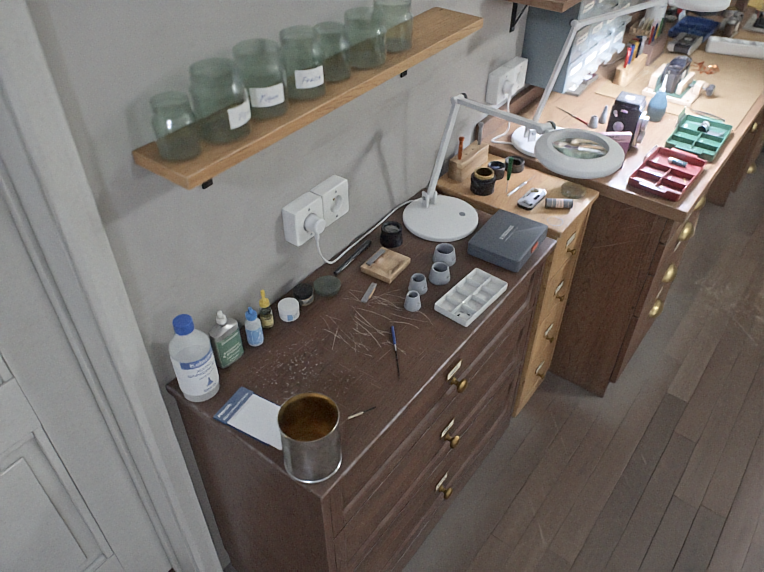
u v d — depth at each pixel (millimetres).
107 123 910
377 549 1451
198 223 1131
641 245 1756
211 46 1001
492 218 1575
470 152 1758
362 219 1568
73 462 1270
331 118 1312
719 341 2348
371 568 1476
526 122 1227
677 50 2336
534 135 1824
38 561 1311
